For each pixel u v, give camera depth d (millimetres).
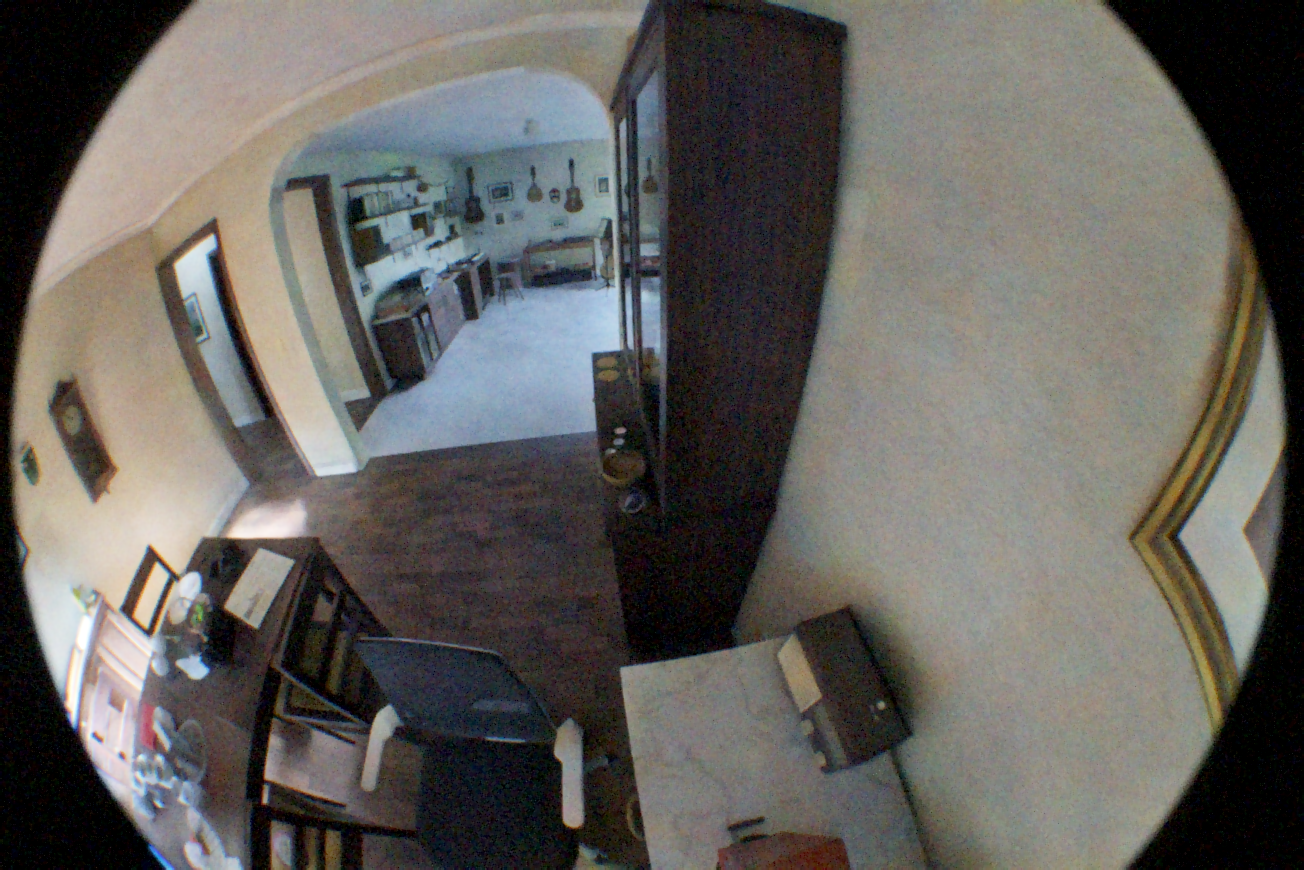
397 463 2506
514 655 1477
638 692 635
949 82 235
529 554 1920
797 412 842
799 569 938
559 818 685
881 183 449
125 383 829
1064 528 246
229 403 2886
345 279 2543
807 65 390
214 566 775
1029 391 291
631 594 1199
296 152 1124
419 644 631
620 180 1268
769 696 614
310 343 1841
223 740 377
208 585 755
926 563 485
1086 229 160
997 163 237
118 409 773
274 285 1495
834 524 762
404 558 1854
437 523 2069
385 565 1804
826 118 454
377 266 3078
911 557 521
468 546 1947
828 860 222
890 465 570
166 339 1223
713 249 595
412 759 1035
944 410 436
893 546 568
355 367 3135
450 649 633
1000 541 343
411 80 1073
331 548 1856
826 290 684
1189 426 85
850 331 633
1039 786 167
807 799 444
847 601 713
